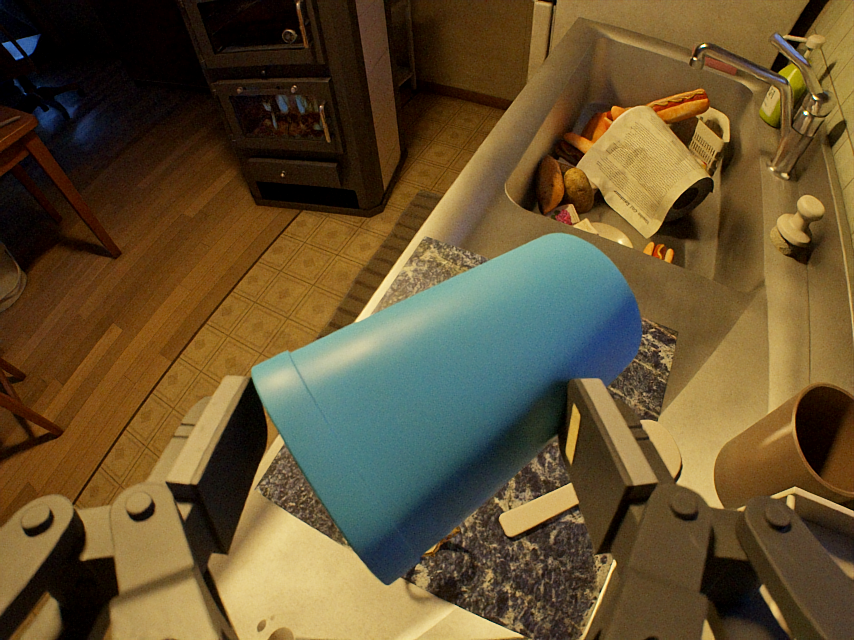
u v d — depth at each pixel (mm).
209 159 2016
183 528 63
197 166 1994
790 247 525
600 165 827
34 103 2445
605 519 81
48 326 1522
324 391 96
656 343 474
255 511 397
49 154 1241
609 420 90
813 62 698
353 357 101
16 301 1610
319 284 1555
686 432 417
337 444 92
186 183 1928
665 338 476
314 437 91
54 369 1410
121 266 1668
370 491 90
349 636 334
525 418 104
